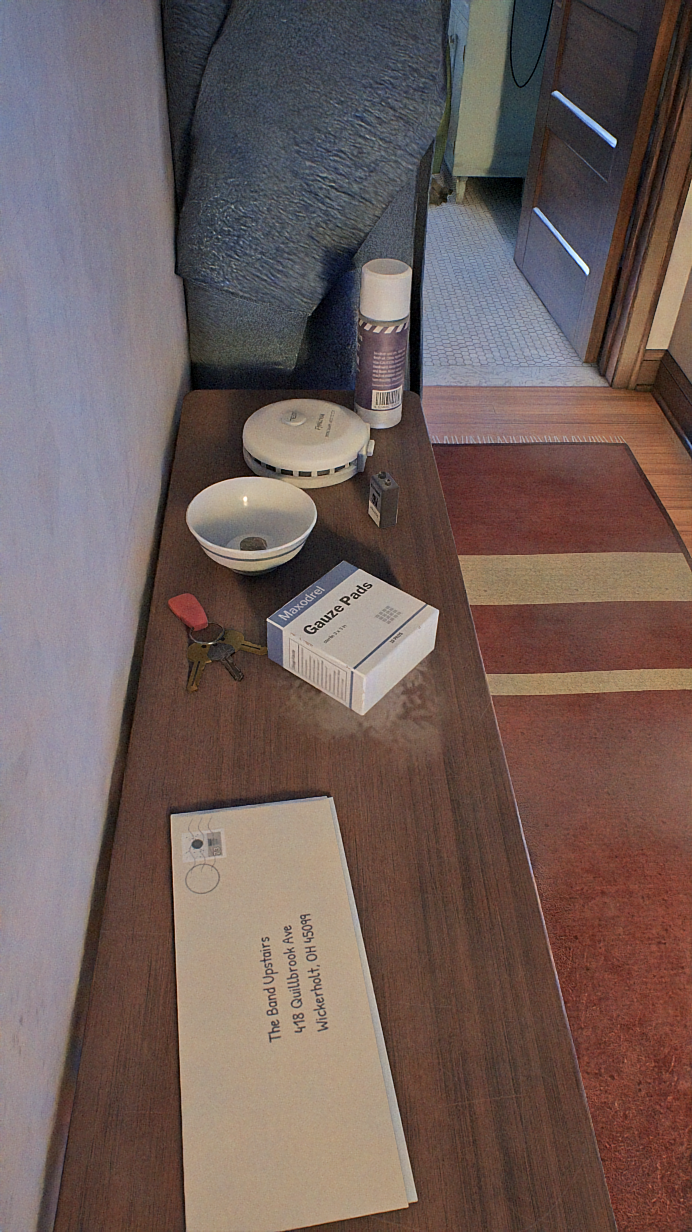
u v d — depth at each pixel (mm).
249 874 568
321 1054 488
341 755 647
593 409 2575
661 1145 1156
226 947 532
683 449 2429
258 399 1023
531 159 3116
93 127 602
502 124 3628
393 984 523
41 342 467
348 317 1136
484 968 532
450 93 1279
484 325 2963
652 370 2629
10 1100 401
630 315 2524
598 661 1807
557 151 2912
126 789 619
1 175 403
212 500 808
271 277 1027
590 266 2674
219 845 583
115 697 656
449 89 1276
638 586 1986
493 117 3609
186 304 1145
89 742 569
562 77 2835
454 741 660
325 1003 509
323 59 907
